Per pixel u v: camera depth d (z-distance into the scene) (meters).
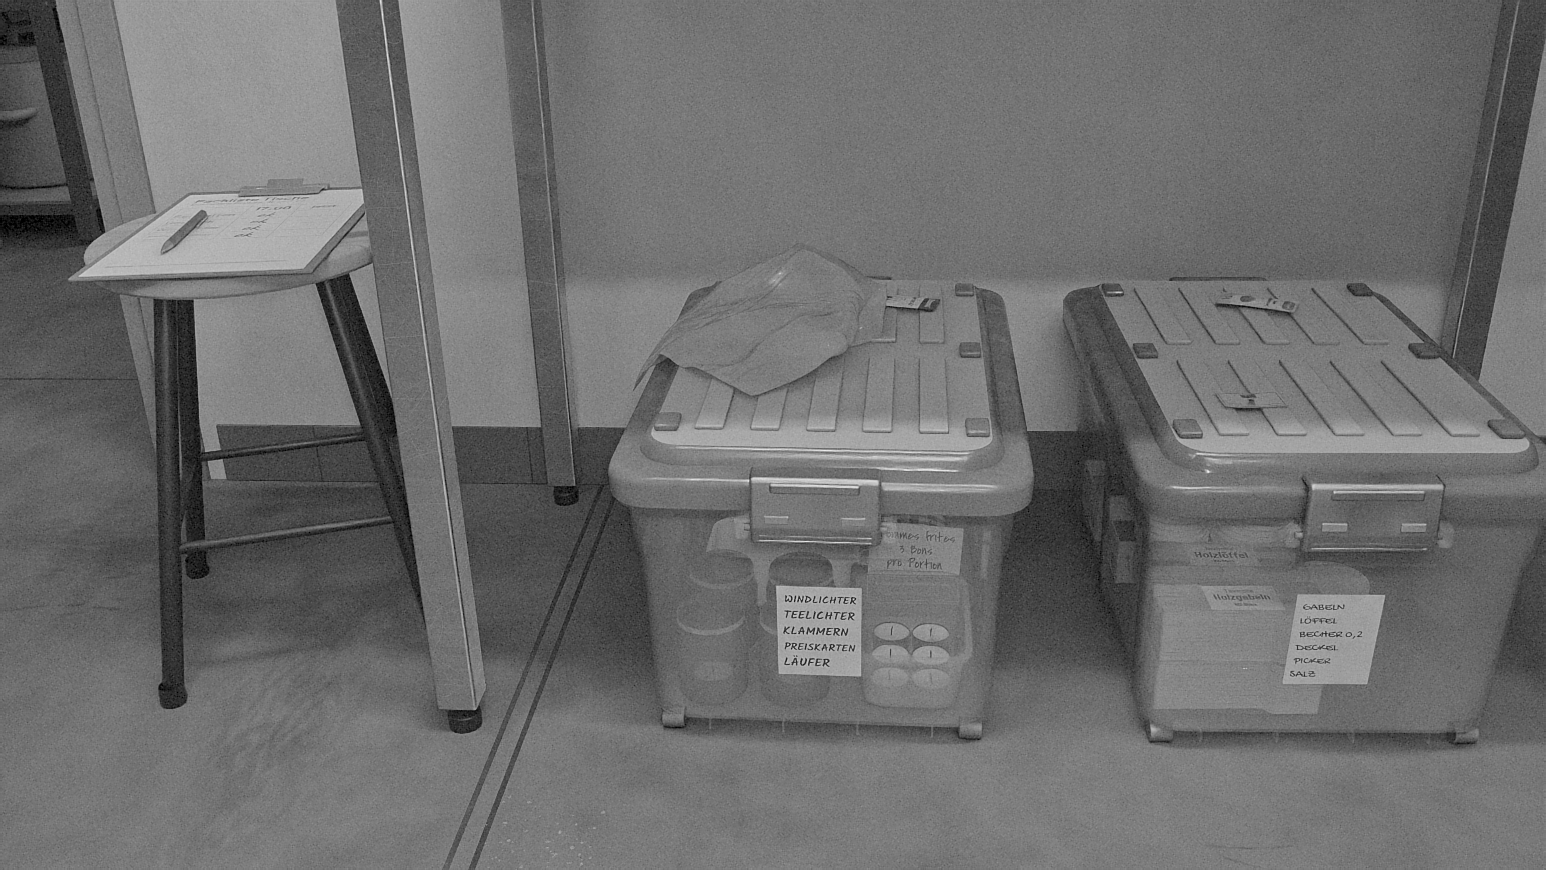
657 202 1.731
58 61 2.908
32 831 1.258
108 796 1.303
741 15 1.630
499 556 1.718
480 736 1.381
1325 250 1.698
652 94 1.675
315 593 1.644
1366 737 1.346
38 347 2.452
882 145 1.682
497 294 1.796
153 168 1.756
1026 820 1.248
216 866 1.212
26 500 1.888
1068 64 1.627
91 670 1.501
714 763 1.334
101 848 1.236
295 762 1.347
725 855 1.215
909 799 1.279
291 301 1.820
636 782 1.310
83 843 1.242
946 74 1.642
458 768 1.334
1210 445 1.228
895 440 1.252
